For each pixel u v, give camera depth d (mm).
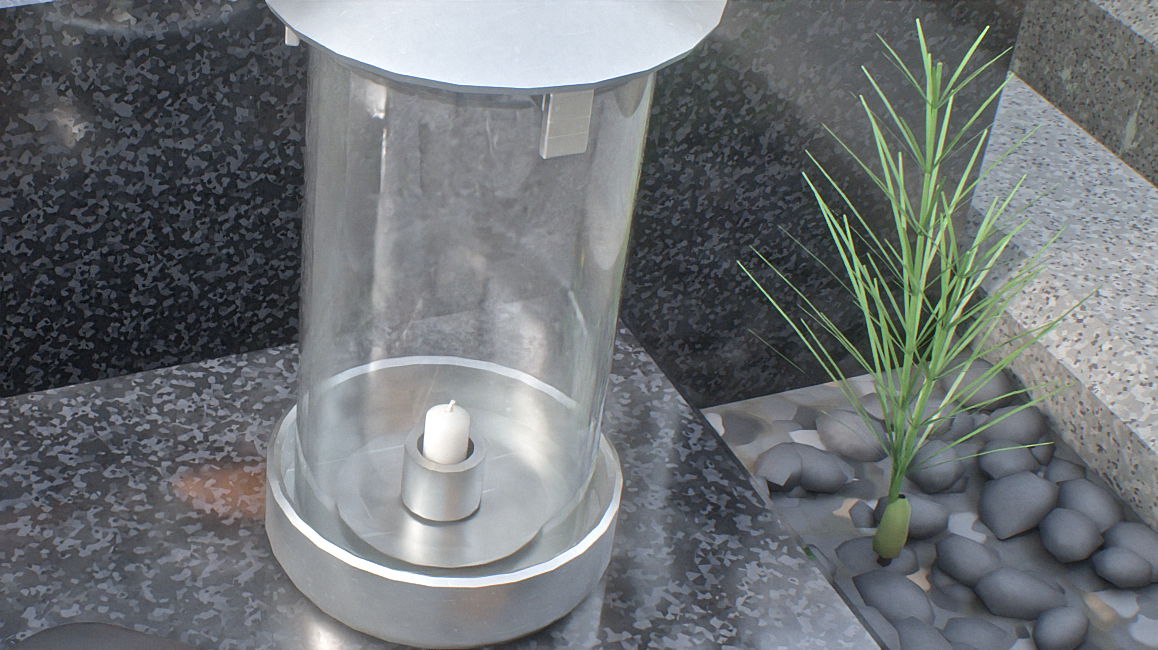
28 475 452
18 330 521
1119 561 561
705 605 423
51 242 508
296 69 501
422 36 329
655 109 548
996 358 643
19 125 485
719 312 603
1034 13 841
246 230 526
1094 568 571
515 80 324
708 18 342
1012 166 680
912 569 570
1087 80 817
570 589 411
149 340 538
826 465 593
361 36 332
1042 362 621
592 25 331
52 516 441
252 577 427
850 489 598
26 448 459
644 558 435
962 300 533
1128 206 662
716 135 561
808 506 591
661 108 548
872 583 562
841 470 594
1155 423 583
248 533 438
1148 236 648
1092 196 666
